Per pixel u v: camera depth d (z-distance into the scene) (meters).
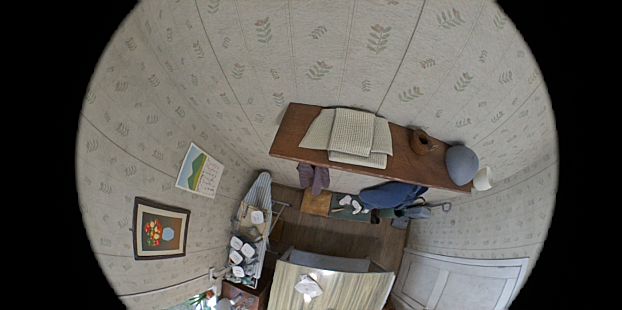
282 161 1.070
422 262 1.173
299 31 0.215
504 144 0.206
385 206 0.984
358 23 0.174
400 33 0.162
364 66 0.277
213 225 0.883
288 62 0.306
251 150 0.991
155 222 0.319
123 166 0.148
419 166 0.374
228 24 0.174
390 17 0.136
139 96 0.172
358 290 0.919
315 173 0.769
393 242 1.793
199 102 0.500
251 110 0.535
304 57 0.286
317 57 0.281
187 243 0.553
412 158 0.384
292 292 0.912
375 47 0.219
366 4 0.125
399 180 0.362
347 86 0.352
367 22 0.166
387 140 0.382
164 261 0.294
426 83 0.249
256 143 0.851
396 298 1.172
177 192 0.525
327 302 0.867
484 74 0.106
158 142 0.363
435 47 0.149
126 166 0.167
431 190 1.004
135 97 0.150
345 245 1.808
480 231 0.518
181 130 0.511
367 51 0.235
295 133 0.406
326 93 0.394
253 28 0.201
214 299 0.609
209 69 0.316
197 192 0.700
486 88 0.132
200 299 0.452
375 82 0.312
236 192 1.245
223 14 0.139
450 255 0.778
